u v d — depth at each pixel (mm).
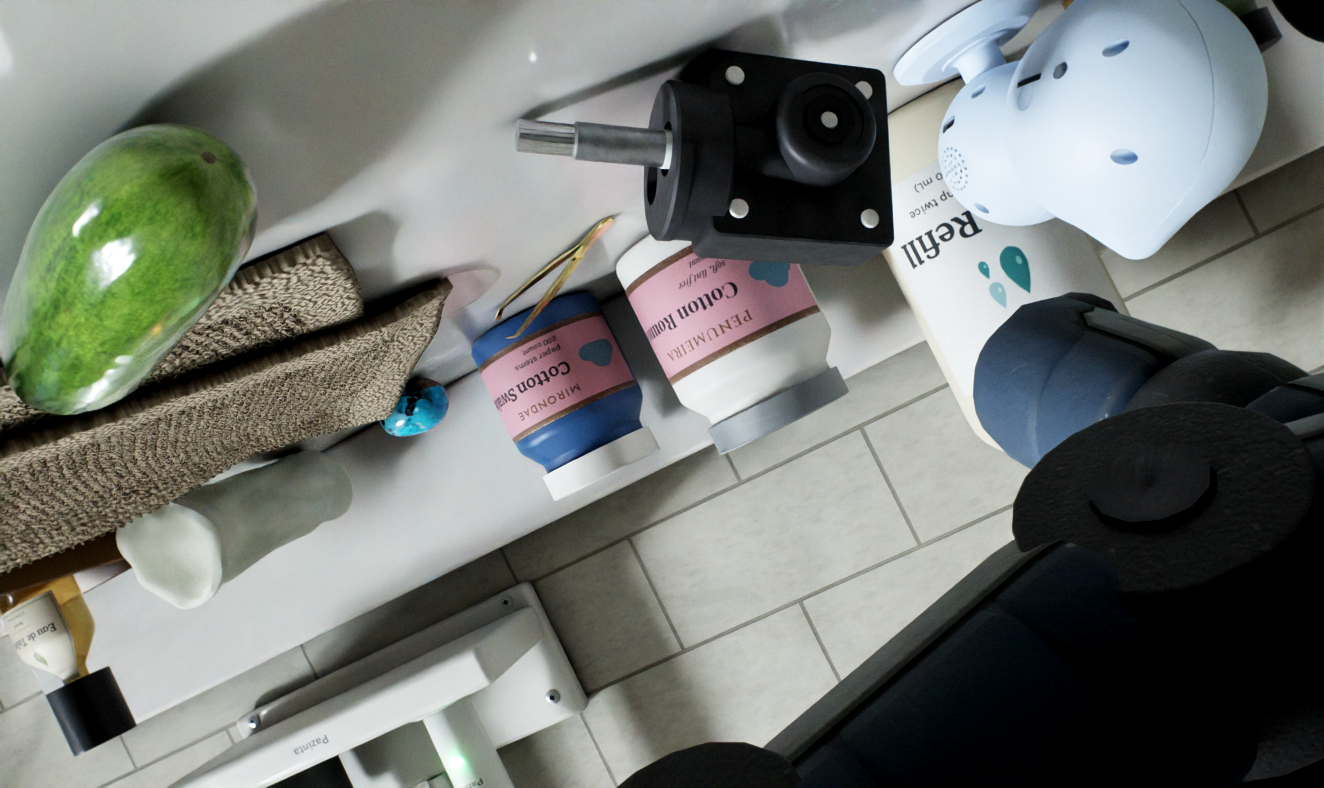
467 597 582
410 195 249
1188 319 500
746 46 260
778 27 258
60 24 131
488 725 569
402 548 561
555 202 315
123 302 158
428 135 219
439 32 179
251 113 175
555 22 196
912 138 414
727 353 414
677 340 424
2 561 360
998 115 323
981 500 524
